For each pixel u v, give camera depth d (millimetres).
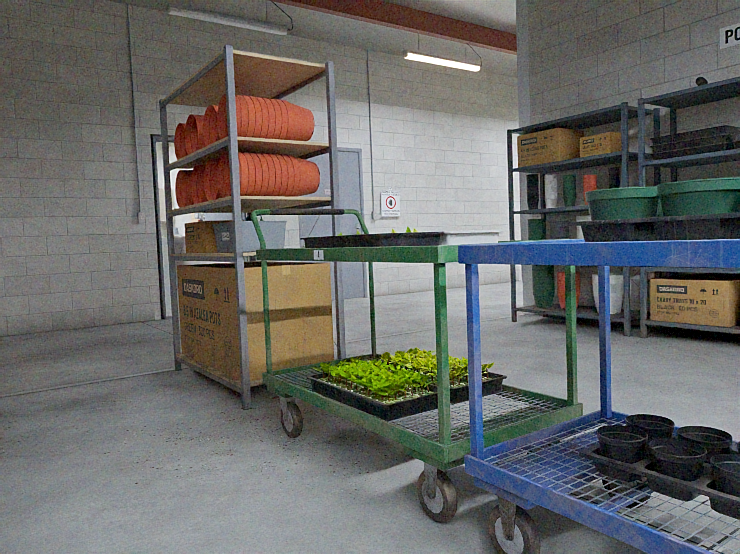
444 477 1666
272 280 3085
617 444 1343
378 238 1833
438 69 9119
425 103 8985
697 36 4463
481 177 9717
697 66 4477
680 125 4612
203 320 3467
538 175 5791
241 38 7258
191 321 3666
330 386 2121
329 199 3223
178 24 6812
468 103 9506
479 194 9700
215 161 3219
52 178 6107
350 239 1968
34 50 5985
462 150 9454
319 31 7542
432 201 9114
